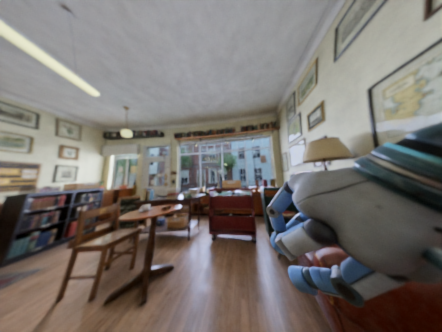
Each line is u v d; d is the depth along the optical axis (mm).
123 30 2364
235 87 3374
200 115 4589
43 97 4120
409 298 847
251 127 4558
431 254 117
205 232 2729
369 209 129
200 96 3639
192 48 2509
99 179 5455
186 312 1265
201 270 1687
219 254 1965
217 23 2214
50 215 3065
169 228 2630
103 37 2493
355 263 166
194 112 4398
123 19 2246
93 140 5389
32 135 4281
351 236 131
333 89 2131
